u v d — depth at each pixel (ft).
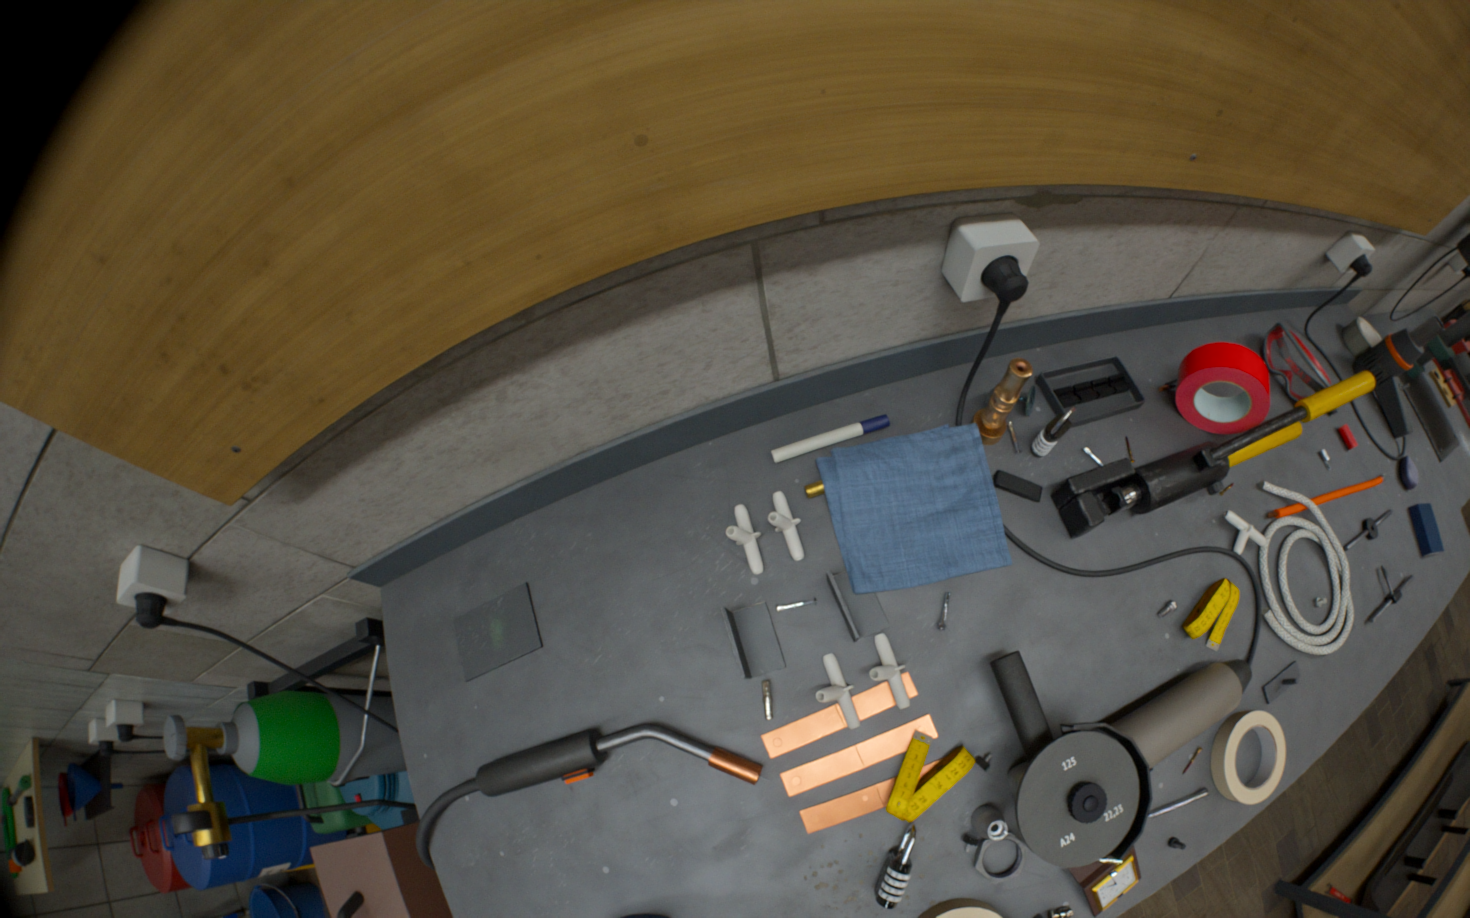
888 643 1.545
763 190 0.787
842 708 1.479
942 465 1.728
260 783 2.416
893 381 1.821
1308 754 1.499
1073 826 1.177
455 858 1.312
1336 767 4.170
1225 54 0.555
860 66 0.577
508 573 1.595
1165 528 1.723
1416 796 3.566
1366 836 3.476
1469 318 1.650
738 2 0.415
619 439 1.525
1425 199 1.024
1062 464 1.770
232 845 1.826
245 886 2.558
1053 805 1.192
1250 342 2.039
